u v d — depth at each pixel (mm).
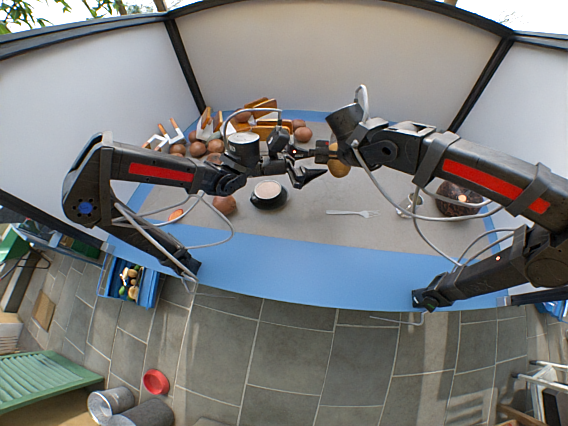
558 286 79
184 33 443
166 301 1121
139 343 932
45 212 252
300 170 379
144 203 592
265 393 821
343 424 678
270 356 957
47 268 1149
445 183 494
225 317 1082
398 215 541
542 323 782
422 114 741
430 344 924
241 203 573
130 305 1079
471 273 220
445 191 484
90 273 1188
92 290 1105
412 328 1000
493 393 596
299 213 550
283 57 600
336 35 466
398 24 356
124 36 267
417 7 265
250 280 455
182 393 771
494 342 826
